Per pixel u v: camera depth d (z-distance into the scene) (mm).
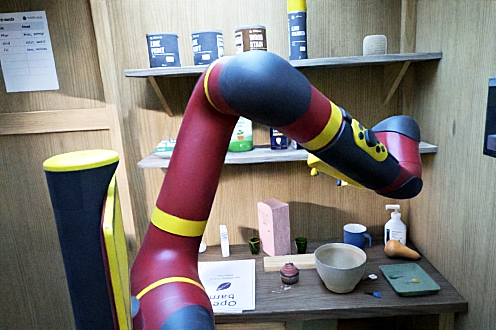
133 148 1348
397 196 689
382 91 1295
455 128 997
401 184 659
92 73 1288
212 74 568
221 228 1340
